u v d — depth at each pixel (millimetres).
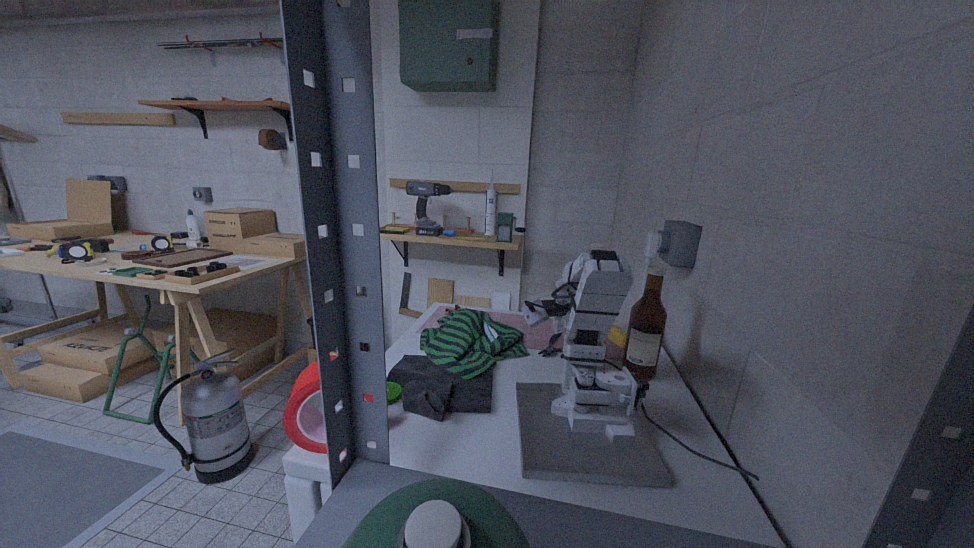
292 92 203
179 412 1539
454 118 1561
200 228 2086
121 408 1660
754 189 486
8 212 2289
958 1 251
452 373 601
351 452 308
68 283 2448
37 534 1091
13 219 2391
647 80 1187
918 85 274
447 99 1546
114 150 2064
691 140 737
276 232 1935
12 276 2550
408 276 1807
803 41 413
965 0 247
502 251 1674
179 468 1346
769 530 353
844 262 327
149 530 1120
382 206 1809
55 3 1886
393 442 446
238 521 1160
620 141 1503
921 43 276
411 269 1803
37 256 1548
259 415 1654
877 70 312
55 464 1340
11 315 2568
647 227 1018
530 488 389
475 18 1292
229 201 1993
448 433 465
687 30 827
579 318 434
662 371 640
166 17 1731
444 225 1630
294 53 202
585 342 466
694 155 713
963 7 247
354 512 262
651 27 1200
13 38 2001
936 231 251
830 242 346
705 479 410
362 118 232
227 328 1938
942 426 210
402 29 1354
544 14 1437
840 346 323
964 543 212
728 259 539
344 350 282
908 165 276
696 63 750
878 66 312
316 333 245
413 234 1533
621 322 1238
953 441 211
